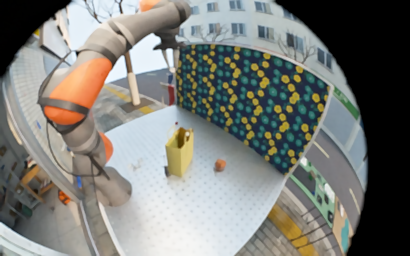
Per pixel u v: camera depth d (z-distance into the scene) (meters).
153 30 0.180
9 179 0.693
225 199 0.759
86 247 1.120
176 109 1.611
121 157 1.064
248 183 0.817
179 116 1.470
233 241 0.575
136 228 0.669
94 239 1.215
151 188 0.849
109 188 0.666
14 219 0.849
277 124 0.700
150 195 0.814
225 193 0.791
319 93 0.250
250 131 0.971
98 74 0.180
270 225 1.186
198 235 0.627
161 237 0.632
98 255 1.074
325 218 0.426
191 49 0.900
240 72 0.712
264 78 0.579
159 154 1.056
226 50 0.653
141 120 1.470
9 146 0.698
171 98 2.135
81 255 1.026
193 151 1.057
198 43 0.772
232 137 1.175
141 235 0.640
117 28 0.124
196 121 1.375
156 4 0.107
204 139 1.155
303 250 0.740
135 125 1.402
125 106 3.787
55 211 1.416
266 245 1.026
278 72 0.450
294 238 0.941
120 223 0.687
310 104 0.365
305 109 0.422
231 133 1.183
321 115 0.315
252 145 1.023
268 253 0.945
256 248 1.042
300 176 0.795
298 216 1.131
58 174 1.142
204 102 1.262
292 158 0.687
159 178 0.900
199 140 1.148
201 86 1.154
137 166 0.967
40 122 0.855
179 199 0.786
